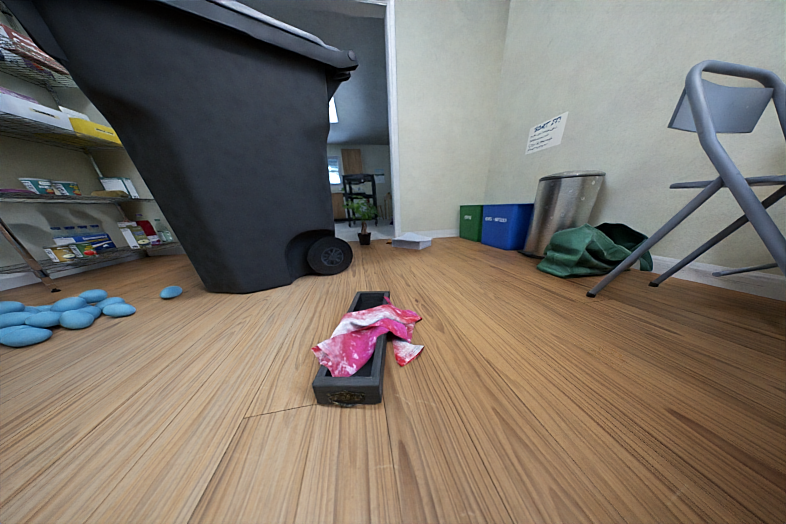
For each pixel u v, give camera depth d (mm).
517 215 1393
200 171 659
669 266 918
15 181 1124
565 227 1130
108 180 1412
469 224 1951
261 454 300
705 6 762
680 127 533
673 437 304
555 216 1136
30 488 271
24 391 424
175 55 553
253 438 322
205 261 813
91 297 729
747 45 693
